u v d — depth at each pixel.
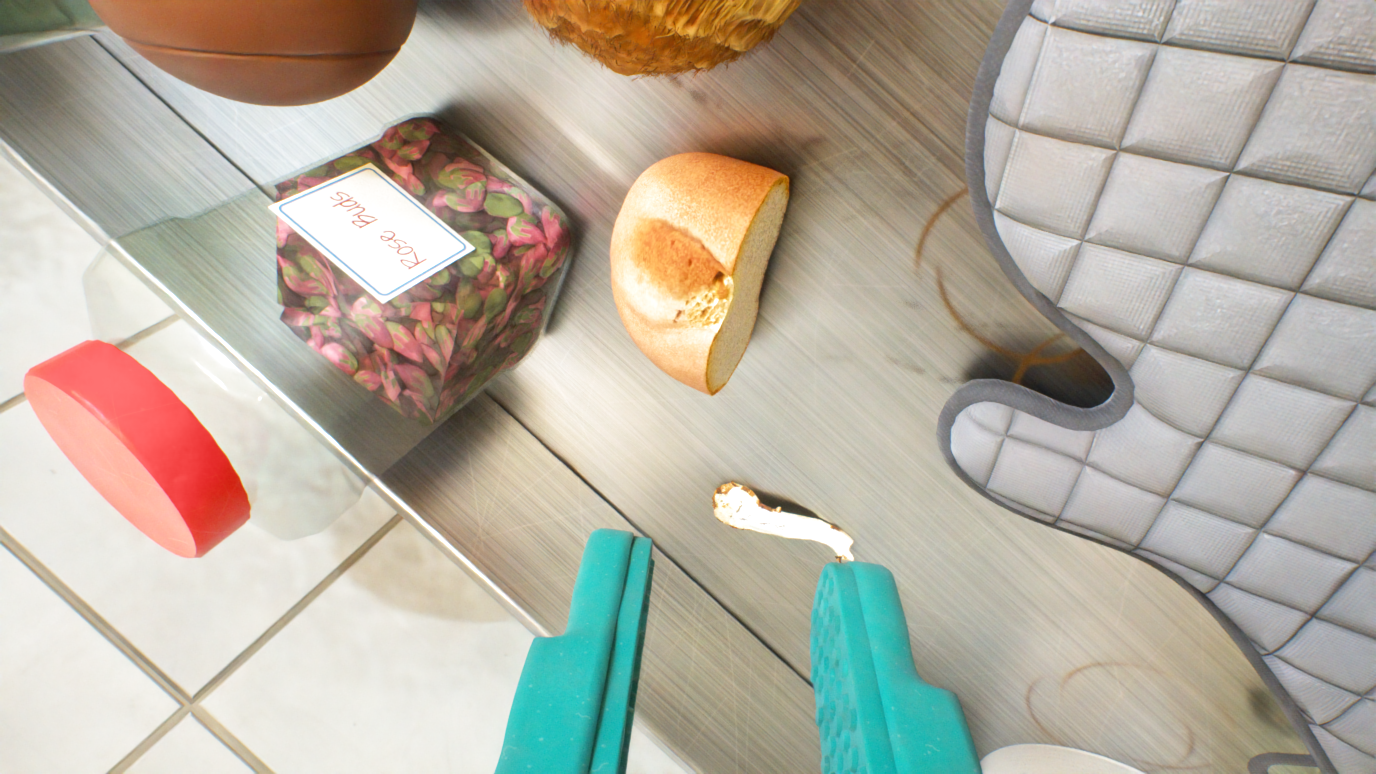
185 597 0.320
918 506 0.306
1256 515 0.209
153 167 0.394
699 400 0.336
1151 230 0.182
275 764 0.306
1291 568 0.212
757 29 0.170
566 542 0.393
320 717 0.321
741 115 0.250
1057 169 0.185
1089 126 0.177
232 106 0.389
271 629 0.329
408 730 0.333
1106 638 0.296
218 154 0.416
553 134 0.294
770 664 0.412
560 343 0.363
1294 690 0.238
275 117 0.376
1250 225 0.172
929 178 0.230
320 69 0.239
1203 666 0.280
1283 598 0.219
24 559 0.302
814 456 0.320
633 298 0.262
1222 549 0.220
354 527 0.366
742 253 0.237
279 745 0.309
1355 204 0.160
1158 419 0.210
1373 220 0.160
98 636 0.300
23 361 0.337
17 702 0.280
